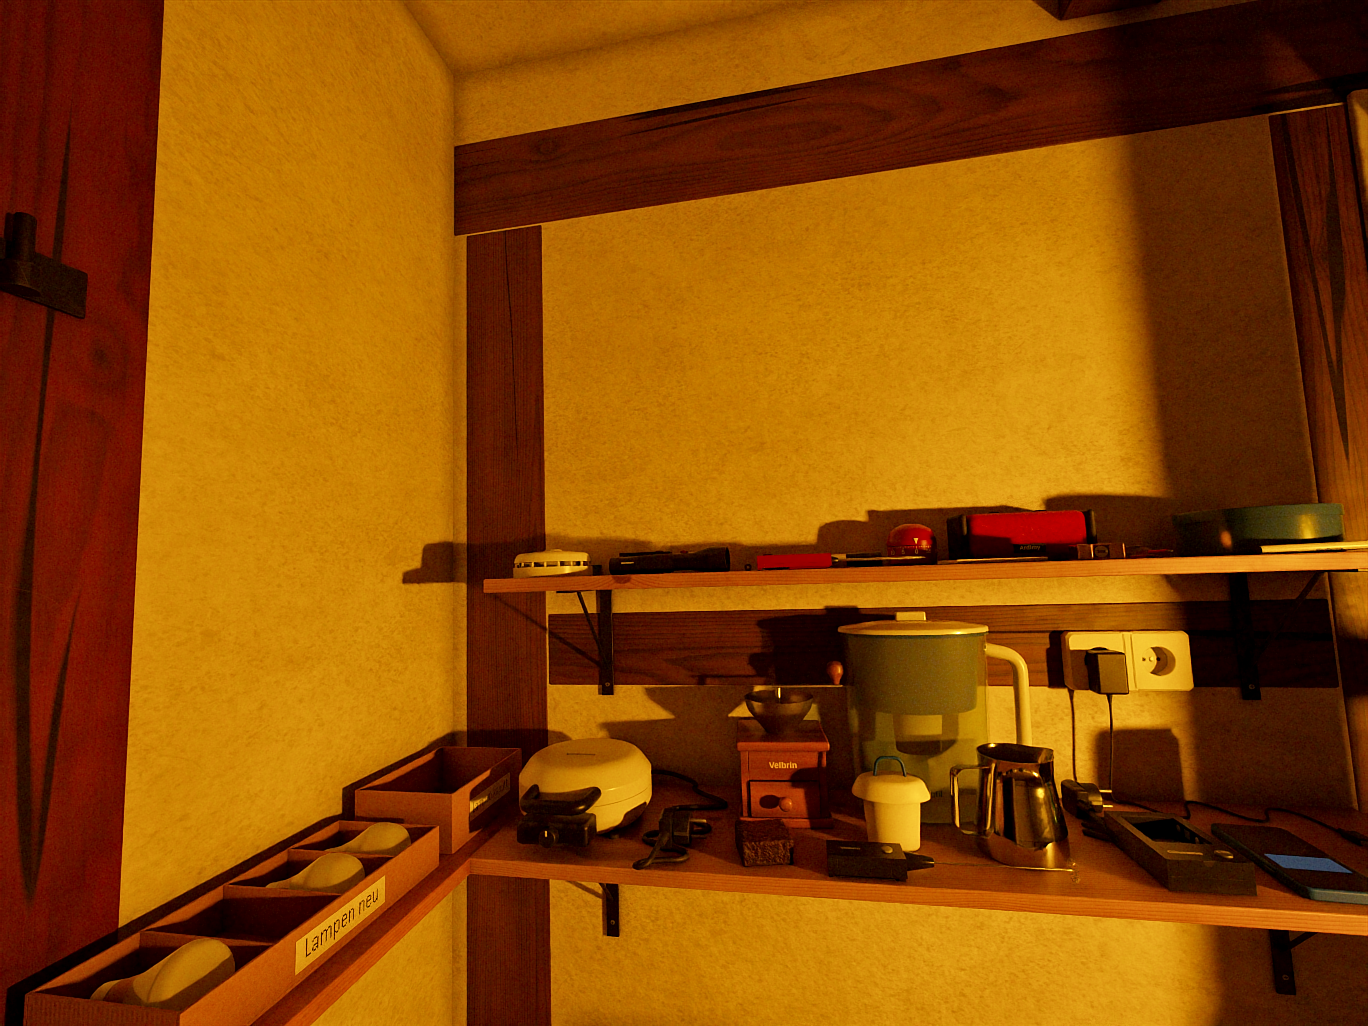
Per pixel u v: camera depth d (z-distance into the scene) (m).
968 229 0.915
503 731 0.990
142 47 0.559
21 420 0.457
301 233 0.738
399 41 0.956
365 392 0.838
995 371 0.891
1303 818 0.737
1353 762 0.768
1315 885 0.568
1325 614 0.786
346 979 0.505
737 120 1.000
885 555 0.899
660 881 0.657
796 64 0.990
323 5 0.794
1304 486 0.804
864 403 0.924
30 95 0.472
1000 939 0.828
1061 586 0.850
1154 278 0.860
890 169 0.945
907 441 0.907
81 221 0.503
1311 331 0.816
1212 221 0.852
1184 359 0.844
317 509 0.742
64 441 0.483
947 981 0.836
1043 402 0.875
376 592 0.841
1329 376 0.807
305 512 0.724
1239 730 0.795
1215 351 0.837
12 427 0.451
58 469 0.478
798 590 0.919
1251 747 0.791
